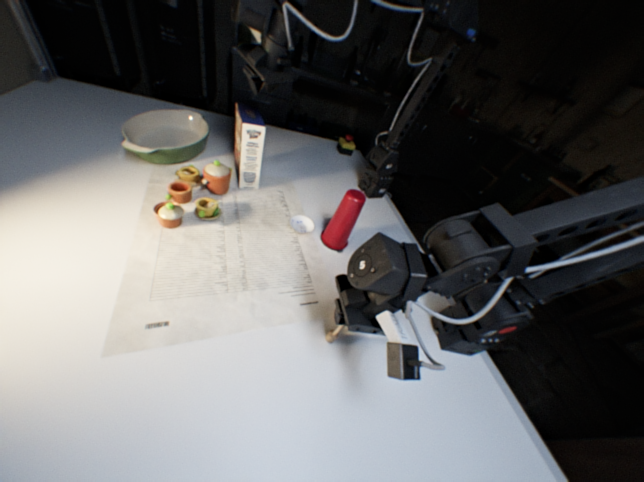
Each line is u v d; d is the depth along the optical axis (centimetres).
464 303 49.9
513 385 148.2
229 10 201.5
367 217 80.7
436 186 345.3
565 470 99.9
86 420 29.3
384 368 45.5
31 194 48.6
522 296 39.8
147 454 28.9
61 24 152.5
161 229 52.2
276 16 40.9
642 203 22.4
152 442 29.7
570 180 242.3
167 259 47.7
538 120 285.2
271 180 78.7
